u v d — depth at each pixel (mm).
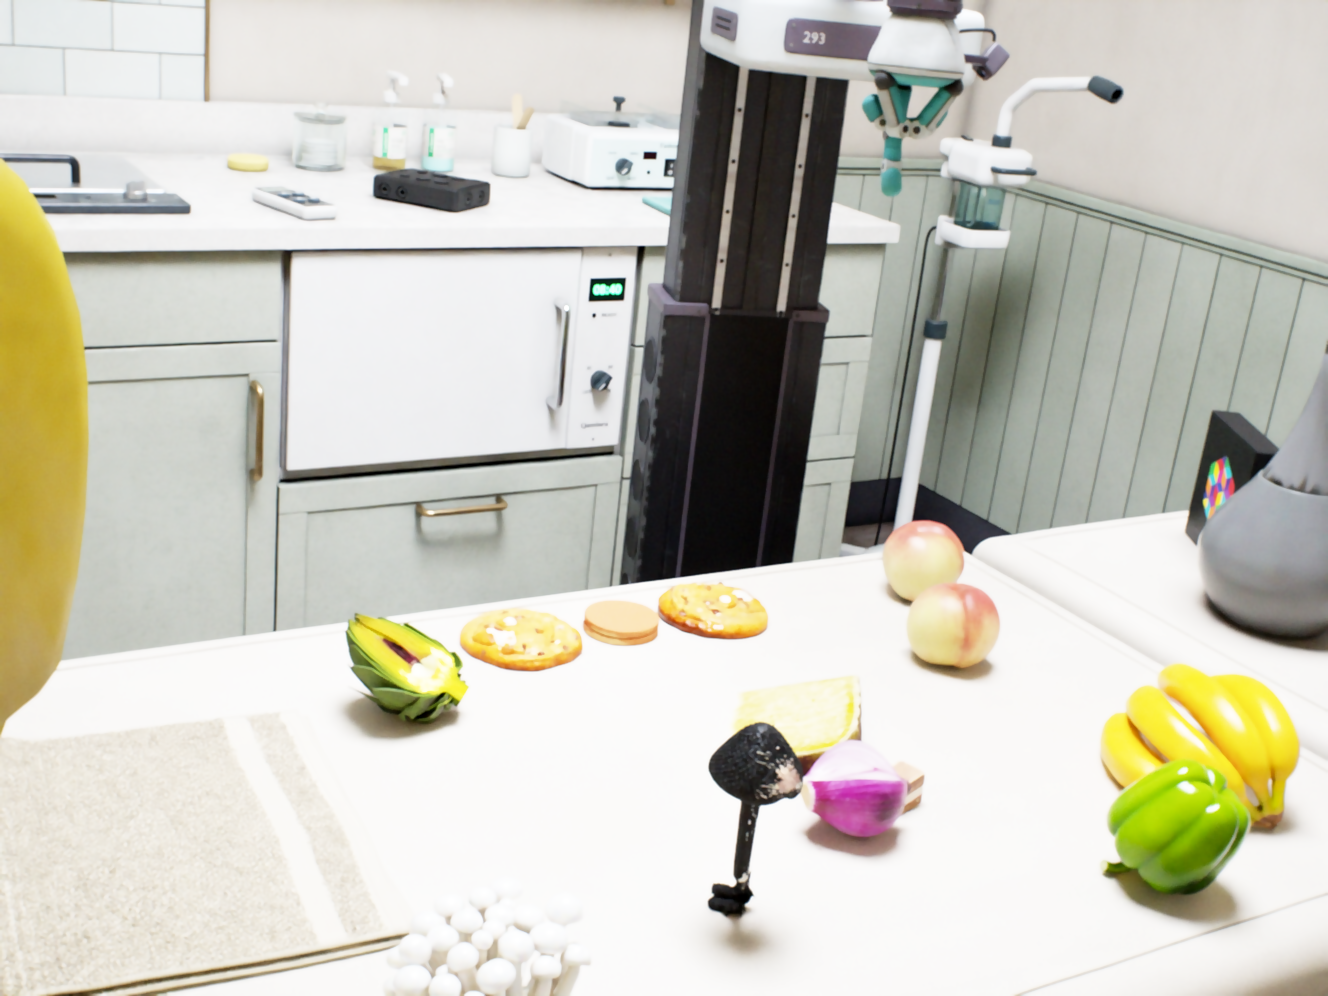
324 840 1087
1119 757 1285
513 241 2481
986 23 3525
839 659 1467
